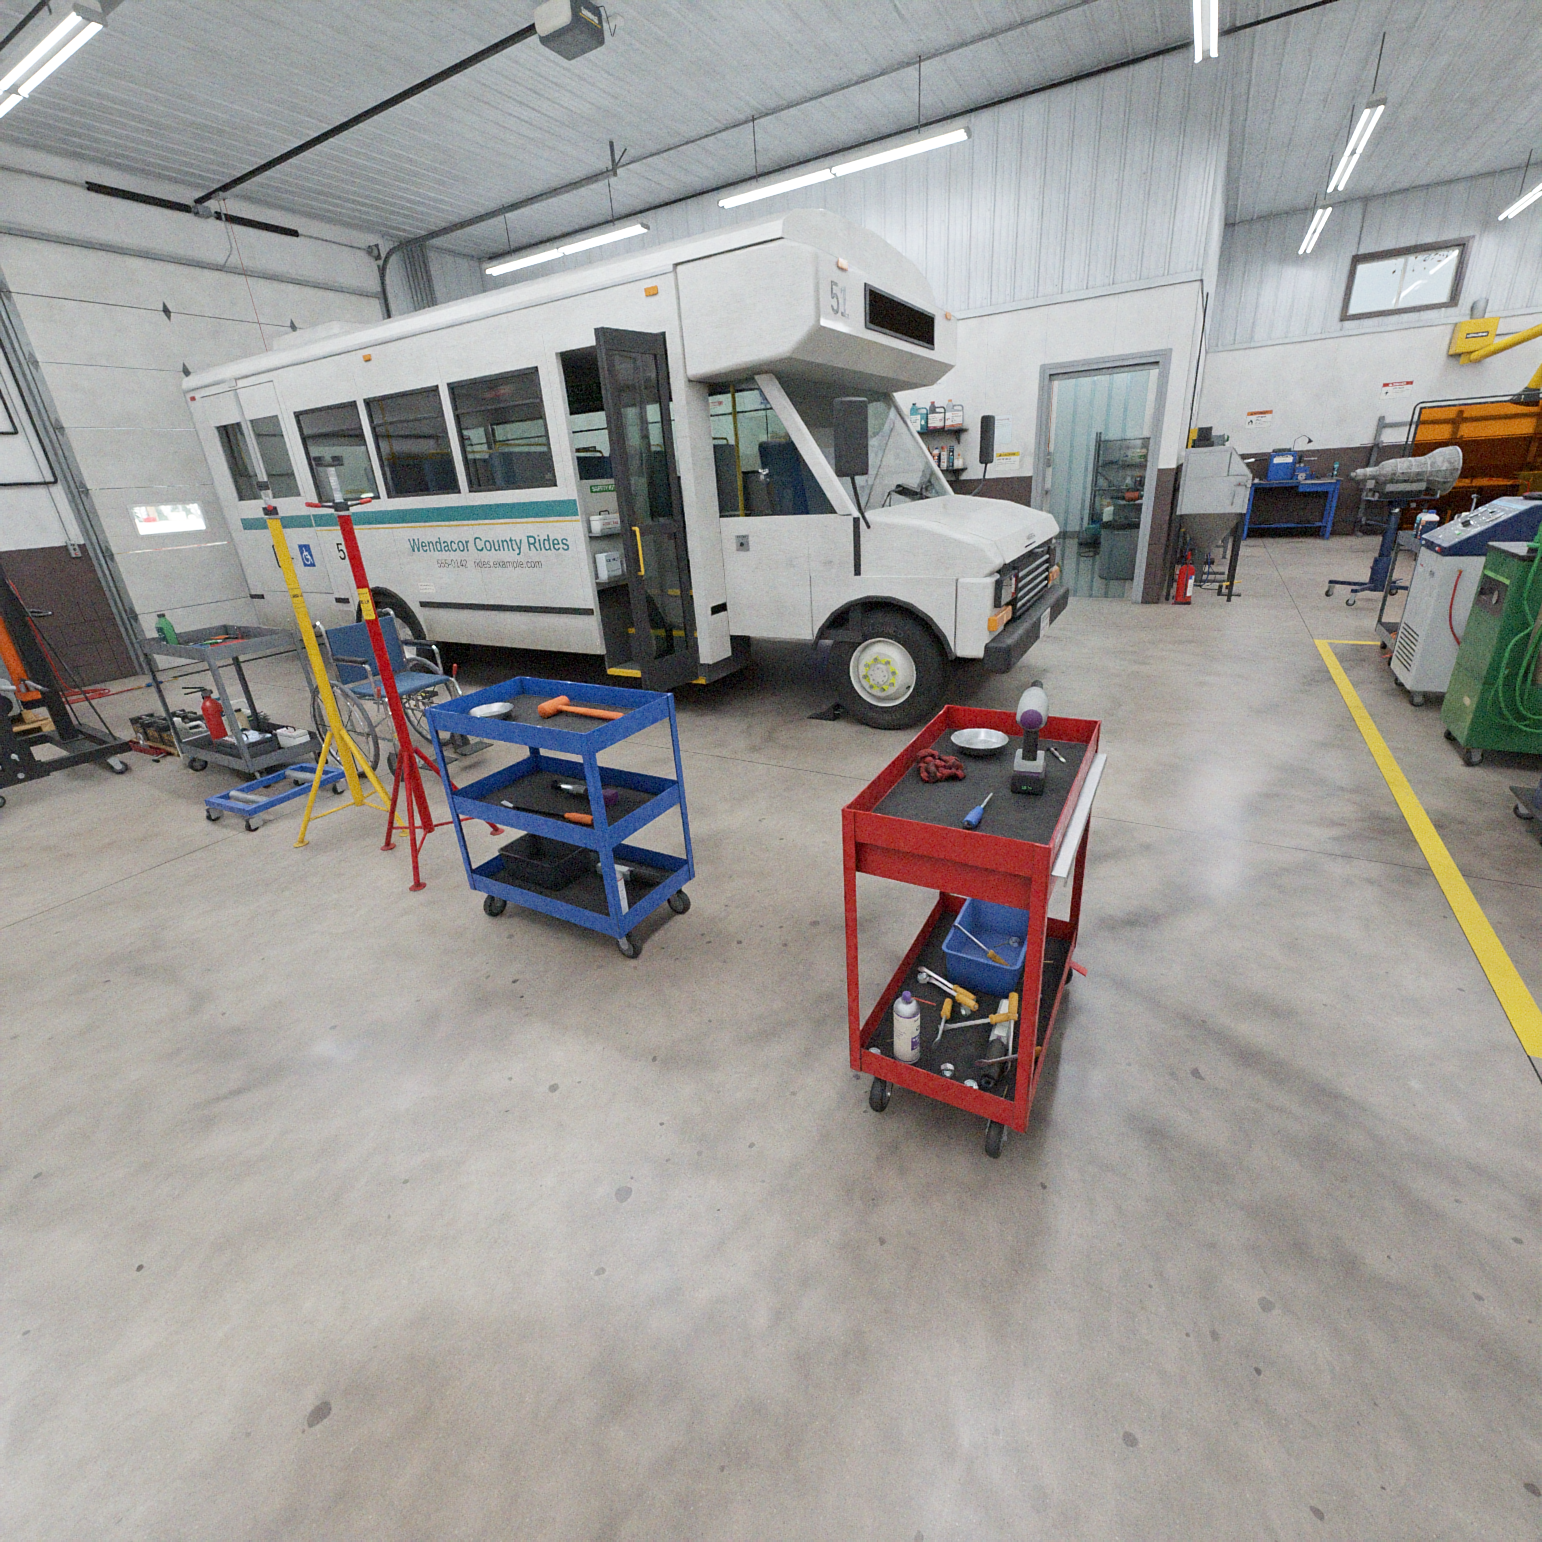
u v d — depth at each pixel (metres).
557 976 2.405
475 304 4.551
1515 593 3.121
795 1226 1.556
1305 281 10.776
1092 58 6.079
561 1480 1.183
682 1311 1.411
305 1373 1.353
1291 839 2.918
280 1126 1.897
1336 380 10.987
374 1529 1.142
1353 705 4.303
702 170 7.747
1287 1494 1.111
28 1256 1.605
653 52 5.561
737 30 5.357
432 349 4.838
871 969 2.334
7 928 2.921
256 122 6.163
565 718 2.484
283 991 2.425
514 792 2.733
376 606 6.618
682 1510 1.139
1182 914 2.499
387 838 3.341
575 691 2.665
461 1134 1.836
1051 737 2.003
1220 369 11.628
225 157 6.735
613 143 6.927
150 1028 2.294
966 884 1.472
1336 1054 1.892
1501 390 10.169
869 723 4.457
